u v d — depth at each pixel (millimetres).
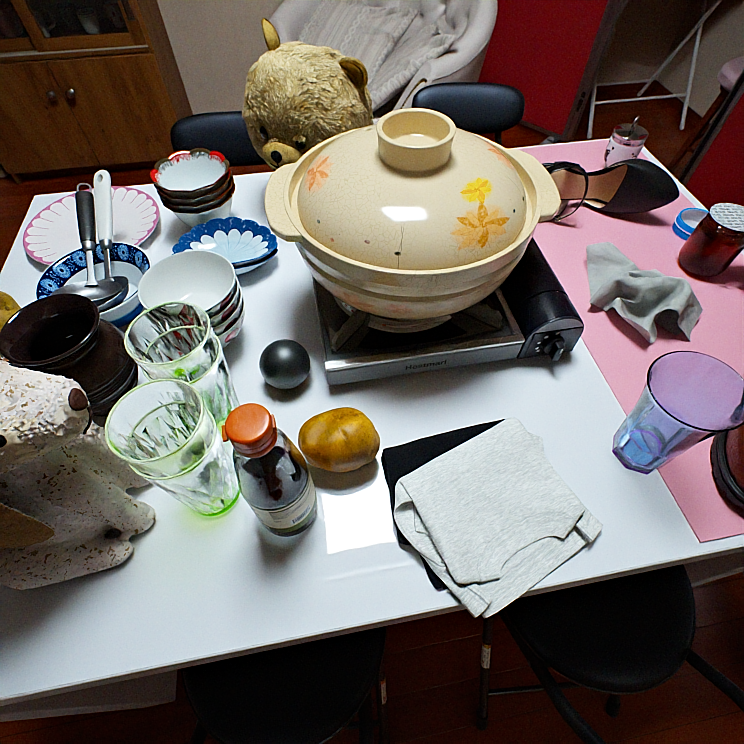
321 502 495
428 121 493
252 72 632
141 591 443
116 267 660
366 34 1639
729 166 1383
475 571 441
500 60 2218
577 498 473
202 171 739
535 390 580
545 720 936
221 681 608
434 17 1763
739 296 673
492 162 495
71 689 422
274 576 451
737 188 1446
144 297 534
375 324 579
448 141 453
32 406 317
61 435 329
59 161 1998
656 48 2447
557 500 472
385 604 436
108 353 494
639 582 676
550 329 554
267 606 435
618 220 780
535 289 572
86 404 344
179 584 447
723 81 1754
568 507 467
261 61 624
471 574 436
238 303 592
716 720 936
